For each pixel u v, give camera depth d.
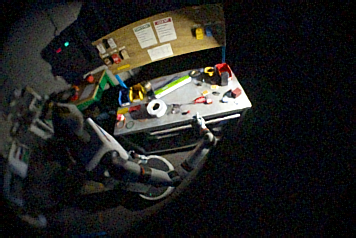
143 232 1.215
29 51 1.059
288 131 1.435
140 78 2.802
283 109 1.096
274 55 2.304
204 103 1.056
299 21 2.269
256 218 1.023
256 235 0.902
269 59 2.264
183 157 1.667
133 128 1.095
